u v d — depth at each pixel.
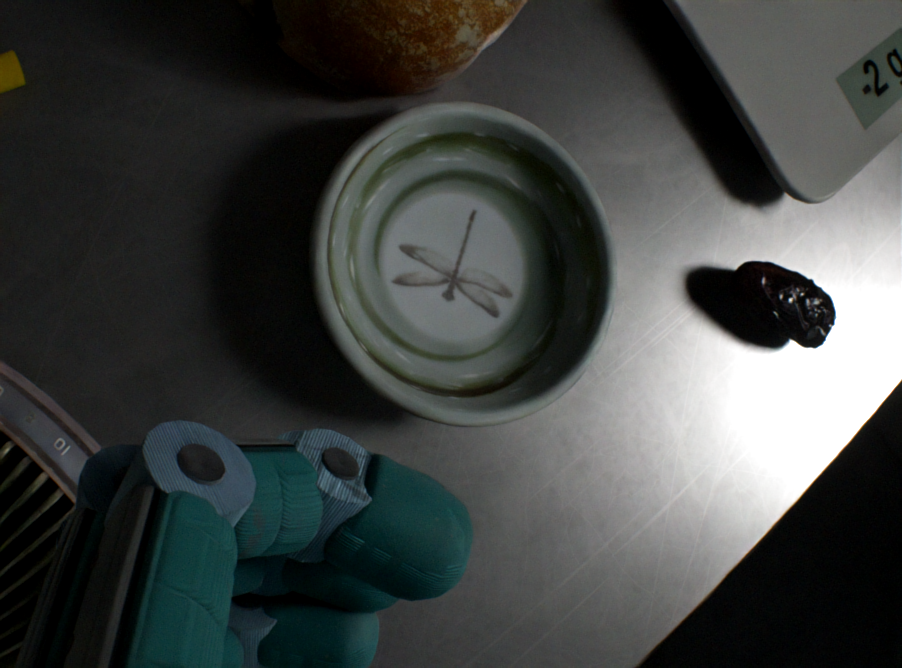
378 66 0.247
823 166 0.320
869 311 0.344
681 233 0.313
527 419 0.283
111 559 0.080
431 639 0.264
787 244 0.331
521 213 0.280
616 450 0.294
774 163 0.311
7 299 0.231
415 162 0.267
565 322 0.277
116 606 0.075
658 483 0.298
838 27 0.333
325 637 0.144
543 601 0.279
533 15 0.301
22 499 0.176
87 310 0.239
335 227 0.250
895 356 0.348
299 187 0.265
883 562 1.503
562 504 0.285
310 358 0.261
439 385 0.260
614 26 0.313
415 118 0.256
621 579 0.290
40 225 0.237
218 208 0.256
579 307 0.277
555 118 0.300
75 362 0.237
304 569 0.140
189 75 0.257
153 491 0.089
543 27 0.302
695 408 0.307
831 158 0.322
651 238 0.308
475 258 0.274
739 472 0.311
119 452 0.115
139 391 0.242
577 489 0.287
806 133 0.318
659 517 0.297
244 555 0.100
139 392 0.242
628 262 0.303
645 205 0.309
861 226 0.348
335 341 0.241
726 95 0.310
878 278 0.348
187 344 0.249
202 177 0.255
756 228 0.326
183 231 0.251
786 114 0.316
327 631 0.145
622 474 0.294
